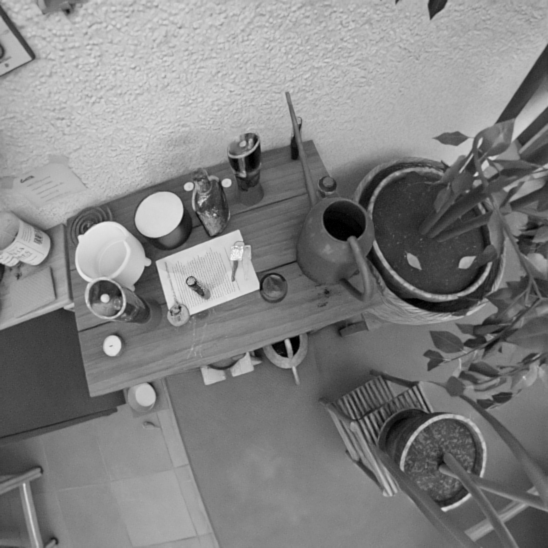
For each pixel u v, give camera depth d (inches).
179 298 21.51
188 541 41.39
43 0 8.73
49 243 22.76
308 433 46.35
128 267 18.18
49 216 22.85
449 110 26.70
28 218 21.87
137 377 20.09
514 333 7.20
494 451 44.74
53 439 45.16
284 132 24.08
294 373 41.90
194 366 20.35
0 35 8.91
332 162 30.95
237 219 23.16
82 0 9.68
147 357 20.46
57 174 18.96
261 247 22.58
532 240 24.13
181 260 22.24
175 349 20.64
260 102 20.09
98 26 11.14
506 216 56.75
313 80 19.38
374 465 28.74
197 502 43.30
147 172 23.08
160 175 24.07
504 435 8.61
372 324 35.02
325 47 16.77
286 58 16.95
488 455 44.60
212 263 22.19
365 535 41.63
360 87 21.20
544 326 6.63
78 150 17.99
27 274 22.88
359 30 15.98
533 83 8.99
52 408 29.43
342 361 49.35
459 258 26.81
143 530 41.62
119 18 11.25
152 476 44.25
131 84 15.09
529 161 13.62
